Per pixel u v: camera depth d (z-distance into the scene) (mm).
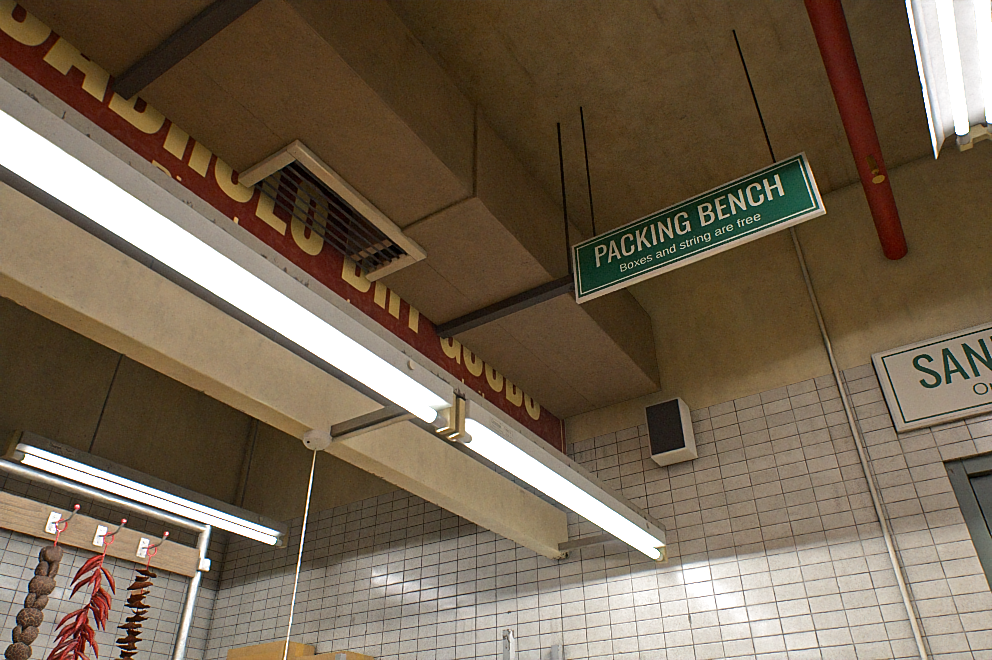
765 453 2609
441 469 2295
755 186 1994
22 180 2865
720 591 2472
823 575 2320
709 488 2663
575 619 2712
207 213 1220
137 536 1729
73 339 3670
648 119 2644
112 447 3667
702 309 3044
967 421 2299
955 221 2623
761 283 2946
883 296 2640
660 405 2812
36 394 3429
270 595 3669
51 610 3194
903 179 2814
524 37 2358
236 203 1832
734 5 2271
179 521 1847
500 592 2943
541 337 2541
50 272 1396
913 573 2188
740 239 1939
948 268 2558
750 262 3022
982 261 2505
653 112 2618
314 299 1367
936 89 1853
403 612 3163
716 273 3090
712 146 2755
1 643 2995
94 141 1073
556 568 2855
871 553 2274
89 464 2678
